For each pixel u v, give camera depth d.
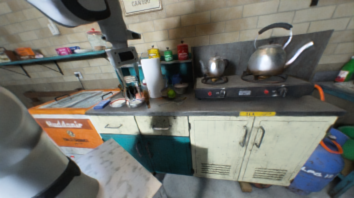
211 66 0.675
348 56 0.862
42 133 0.218
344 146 0.843
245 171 0.755
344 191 0.776
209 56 0.966
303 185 0.787
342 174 0.771
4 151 0.165
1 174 0.174
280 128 0.552
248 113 0.532
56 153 0.252
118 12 0.347
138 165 0.402
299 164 0.652
